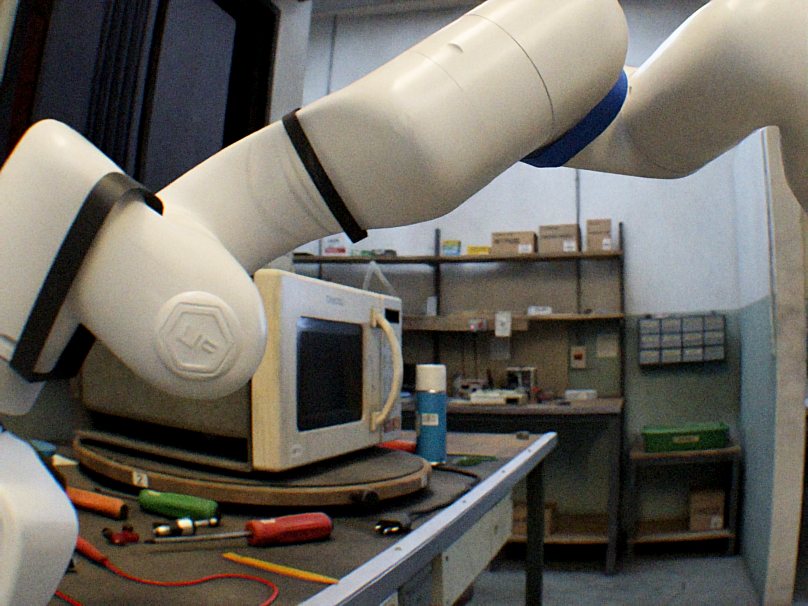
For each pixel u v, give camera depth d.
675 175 0.532
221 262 0.320
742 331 3.682
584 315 3.741
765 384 2.838
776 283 2.673
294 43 2.208
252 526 0.654
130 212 0.301
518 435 1.746
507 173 4.310
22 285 0.272
